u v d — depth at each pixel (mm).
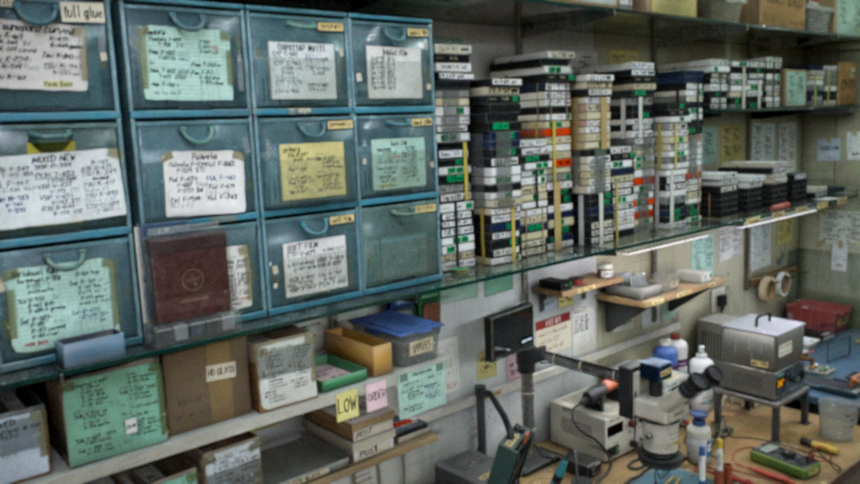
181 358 1153
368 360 1395
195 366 1169
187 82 1117
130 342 1094
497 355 1725
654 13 1787
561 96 1751
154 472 1272
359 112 1321
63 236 1023
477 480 1692
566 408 2033
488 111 1552
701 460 1737
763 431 2114
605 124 1813
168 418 1149
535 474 1913
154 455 1113
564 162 1778
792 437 2067
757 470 1861
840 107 2700
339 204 1310
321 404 1298
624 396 1678
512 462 1517
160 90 1091
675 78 2067
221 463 1191
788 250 3025
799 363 2114
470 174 1583
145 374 1110
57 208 1015
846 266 2947
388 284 1399
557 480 1438
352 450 1422
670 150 2001
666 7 1866
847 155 2894
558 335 2121
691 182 2121
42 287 1012
